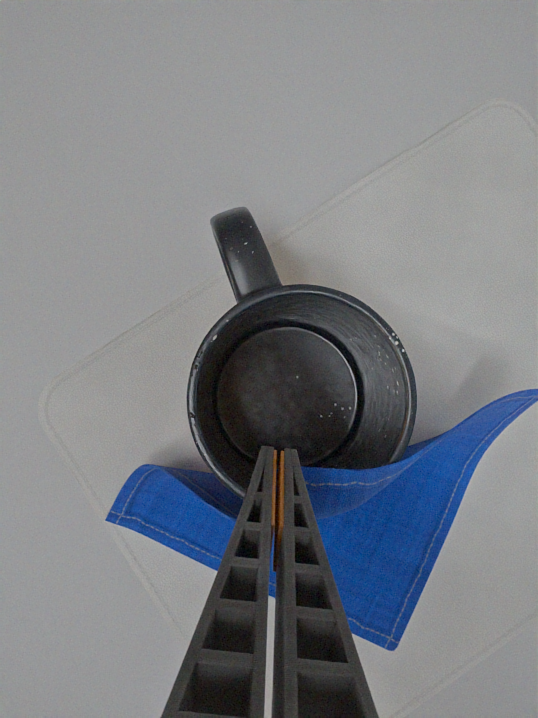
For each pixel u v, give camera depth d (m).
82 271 0.305
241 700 0.115
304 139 0.315
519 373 0.306
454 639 0.295
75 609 0.293
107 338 0.303
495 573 0.298
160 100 0.314
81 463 0.295
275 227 0.311
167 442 0.297
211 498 0.219
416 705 0.292
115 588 0.294
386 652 0.293
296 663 0.112
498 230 0.311
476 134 0.315
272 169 0.313
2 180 0.307
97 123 0.311
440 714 0.296
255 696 0.104
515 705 0.297
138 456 0.296
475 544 0.299
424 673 0.293
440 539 0.297
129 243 0.307
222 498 0.223
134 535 0.293
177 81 0.315
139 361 0.300
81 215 0.308
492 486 0.301
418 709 0.295
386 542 0.295
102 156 0.310
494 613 0.297
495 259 0.310
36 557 0.294
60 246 0.306
